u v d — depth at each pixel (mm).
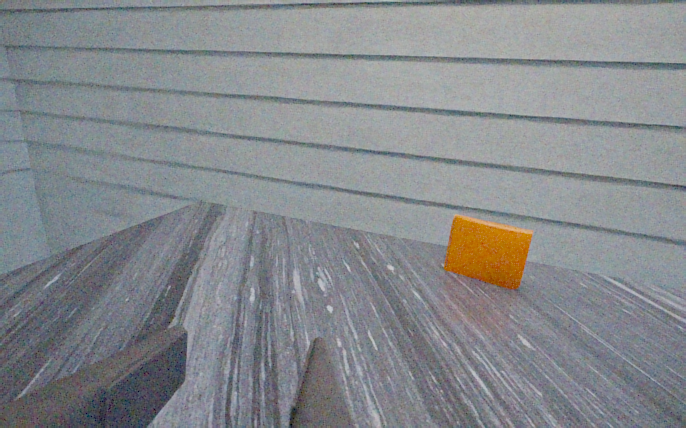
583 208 782
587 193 775
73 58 1180
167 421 254
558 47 717
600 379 320
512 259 455
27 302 376
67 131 1284
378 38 831
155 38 1042
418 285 463
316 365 83
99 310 371
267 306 397
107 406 68
